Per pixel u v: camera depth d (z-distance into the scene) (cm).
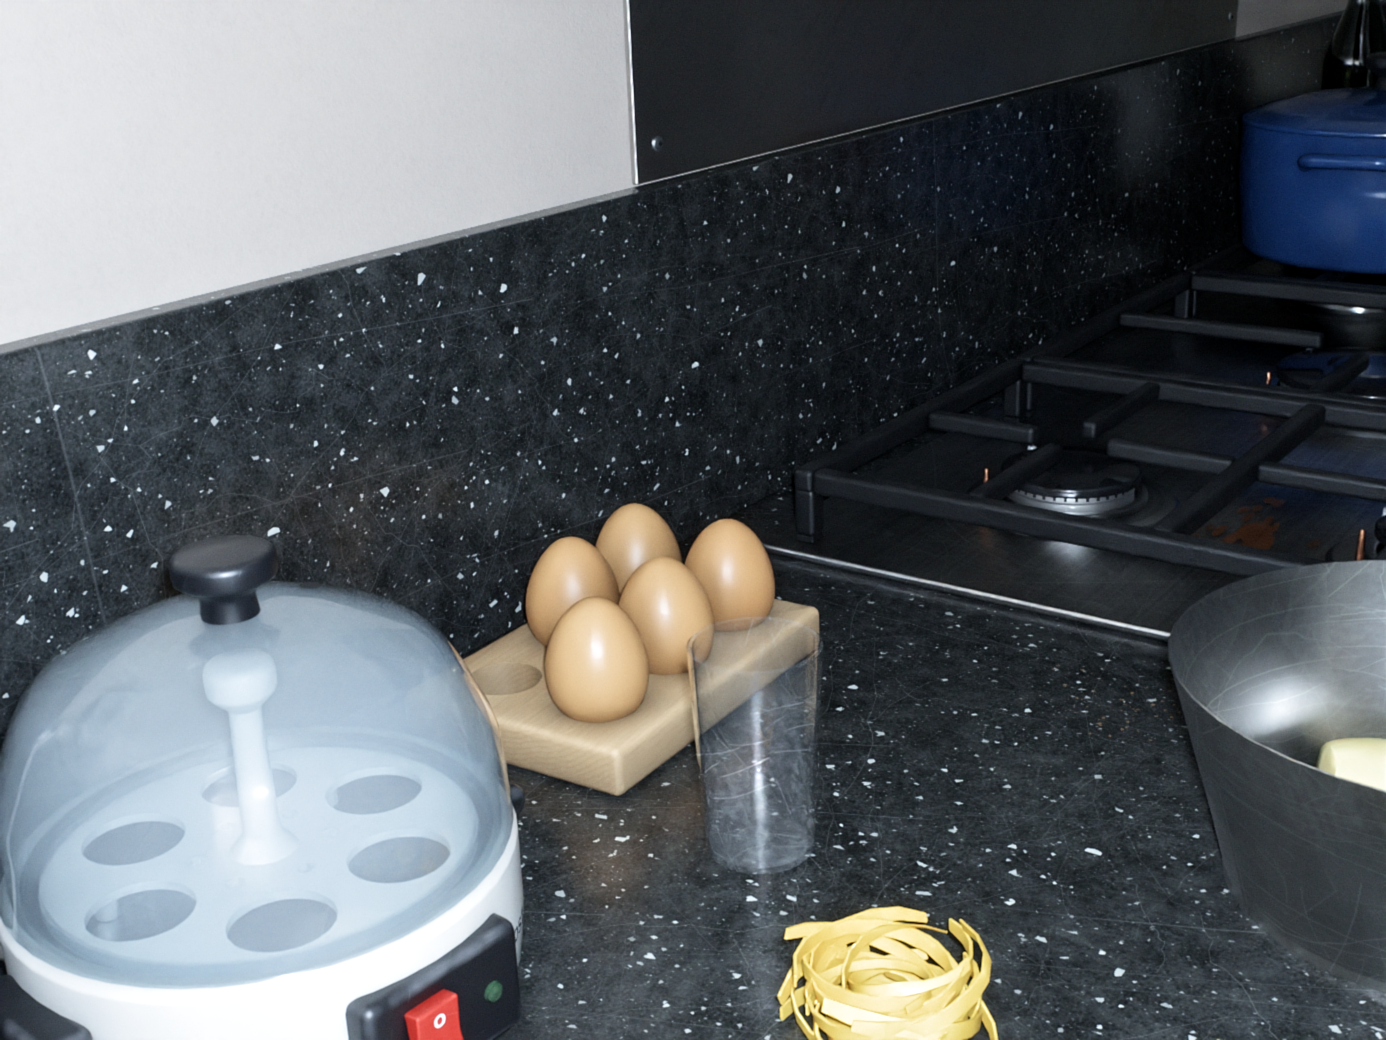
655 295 89.6
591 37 84.2
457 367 78.3
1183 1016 54.2
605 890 62.3
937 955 53.1
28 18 59.8
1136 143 138.6
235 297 67.3
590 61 84.4
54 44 60.7
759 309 97.8
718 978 57.0
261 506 70.2
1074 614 83.0
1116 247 139.0
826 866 63.3
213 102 66.7
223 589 50.0
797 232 99.7
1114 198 136.9
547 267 82.2
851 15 102.5
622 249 86.6
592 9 83.9
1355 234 129.4
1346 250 130.2
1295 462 102.7
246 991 47.3
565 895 62.1
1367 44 186.3
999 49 118.8
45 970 48.7
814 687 77.6
